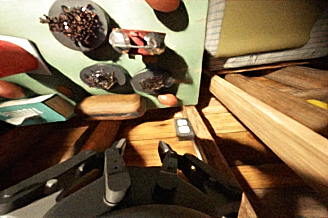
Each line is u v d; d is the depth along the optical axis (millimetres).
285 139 216
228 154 390
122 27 250
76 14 192
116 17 236
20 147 494
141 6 225
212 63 644
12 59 241
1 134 454
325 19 500
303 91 454
